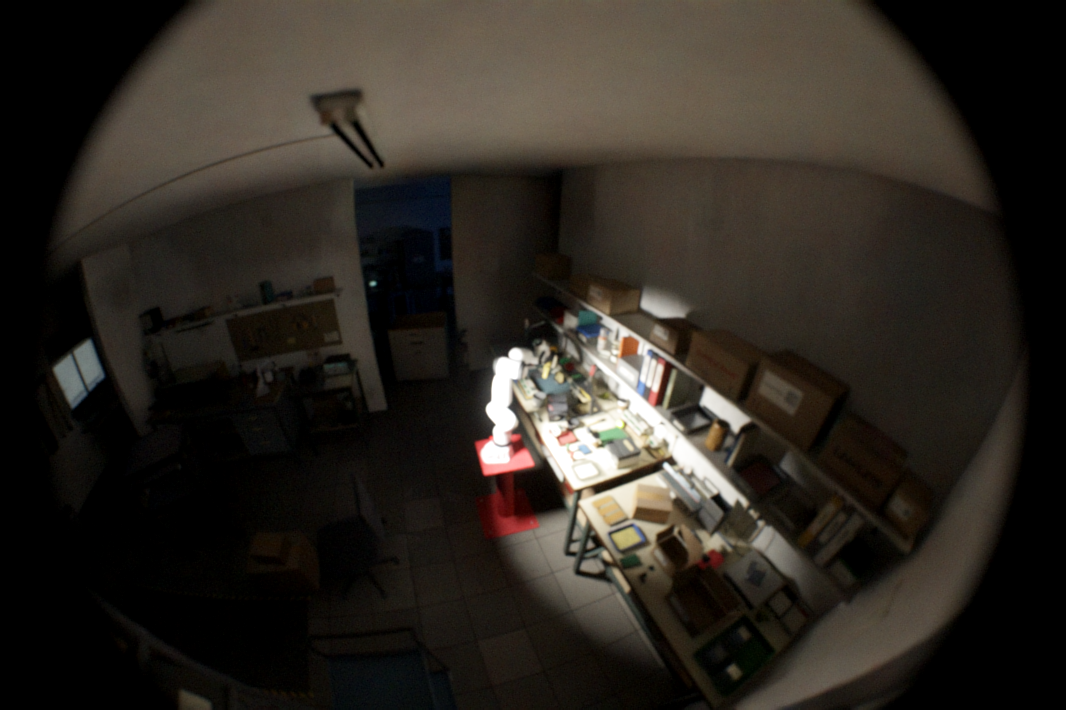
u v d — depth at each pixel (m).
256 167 1.100
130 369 1.697
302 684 1.055
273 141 0.800
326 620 1.531
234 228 2.163
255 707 0.467
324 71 0.425
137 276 1.739
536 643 1.606
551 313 3.034
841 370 0.906
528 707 1.210
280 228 2.387
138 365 1.836
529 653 1.542
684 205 1.564
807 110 0.434
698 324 1.659
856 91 0.251
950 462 0.435
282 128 0.700
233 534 1.903
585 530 1.799
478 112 0.943
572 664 1.469
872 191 0.621
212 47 0.170
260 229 2.298
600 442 2.091
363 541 1.752
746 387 1.186
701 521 1.517
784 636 0.850
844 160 0.623
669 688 1.241
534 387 2.583
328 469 2.836
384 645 1.477
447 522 2.465
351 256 2.807
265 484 2.502
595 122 1.036
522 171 3.100
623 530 1.529
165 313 2.091
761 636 0.871
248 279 2.447
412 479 2.858
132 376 1.723
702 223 1.479
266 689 0.912
